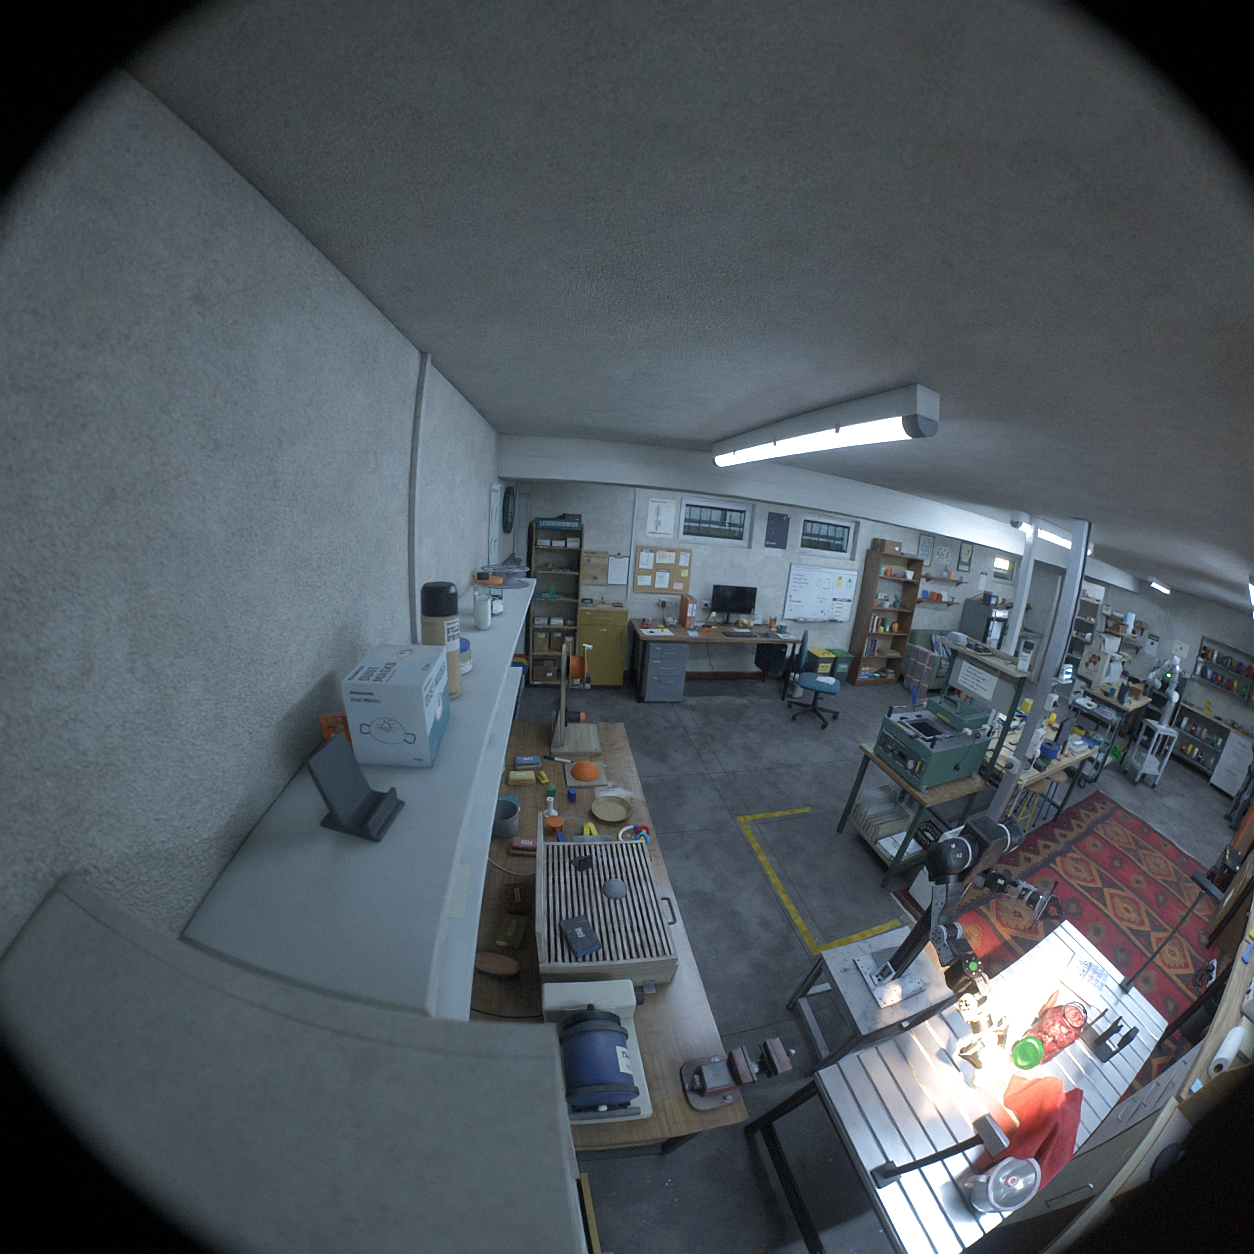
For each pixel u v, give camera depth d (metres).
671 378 0.970
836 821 2.686
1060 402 0.484
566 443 2.080
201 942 0.171
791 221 0.308
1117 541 1.590
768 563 4.944
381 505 0.712
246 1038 0.074
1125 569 3.010
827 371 0.748
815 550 5.084
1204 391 0.171
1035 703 1.710
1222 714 1.953
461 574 1.453
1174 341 0.154
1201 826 1.415
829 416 0.995
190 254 0.135
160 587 0.216
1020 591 1.949
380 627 0.752
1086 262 0.162
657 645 4.289
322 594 0.522
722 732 3.943
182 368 0.188
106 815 0.130
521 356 0.846
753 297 0.504
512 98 0.155
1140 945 0.867
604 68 0.130
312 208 0.232
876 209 0.248
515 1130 0.081
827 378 0.789
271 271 0.250
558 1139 0.080
